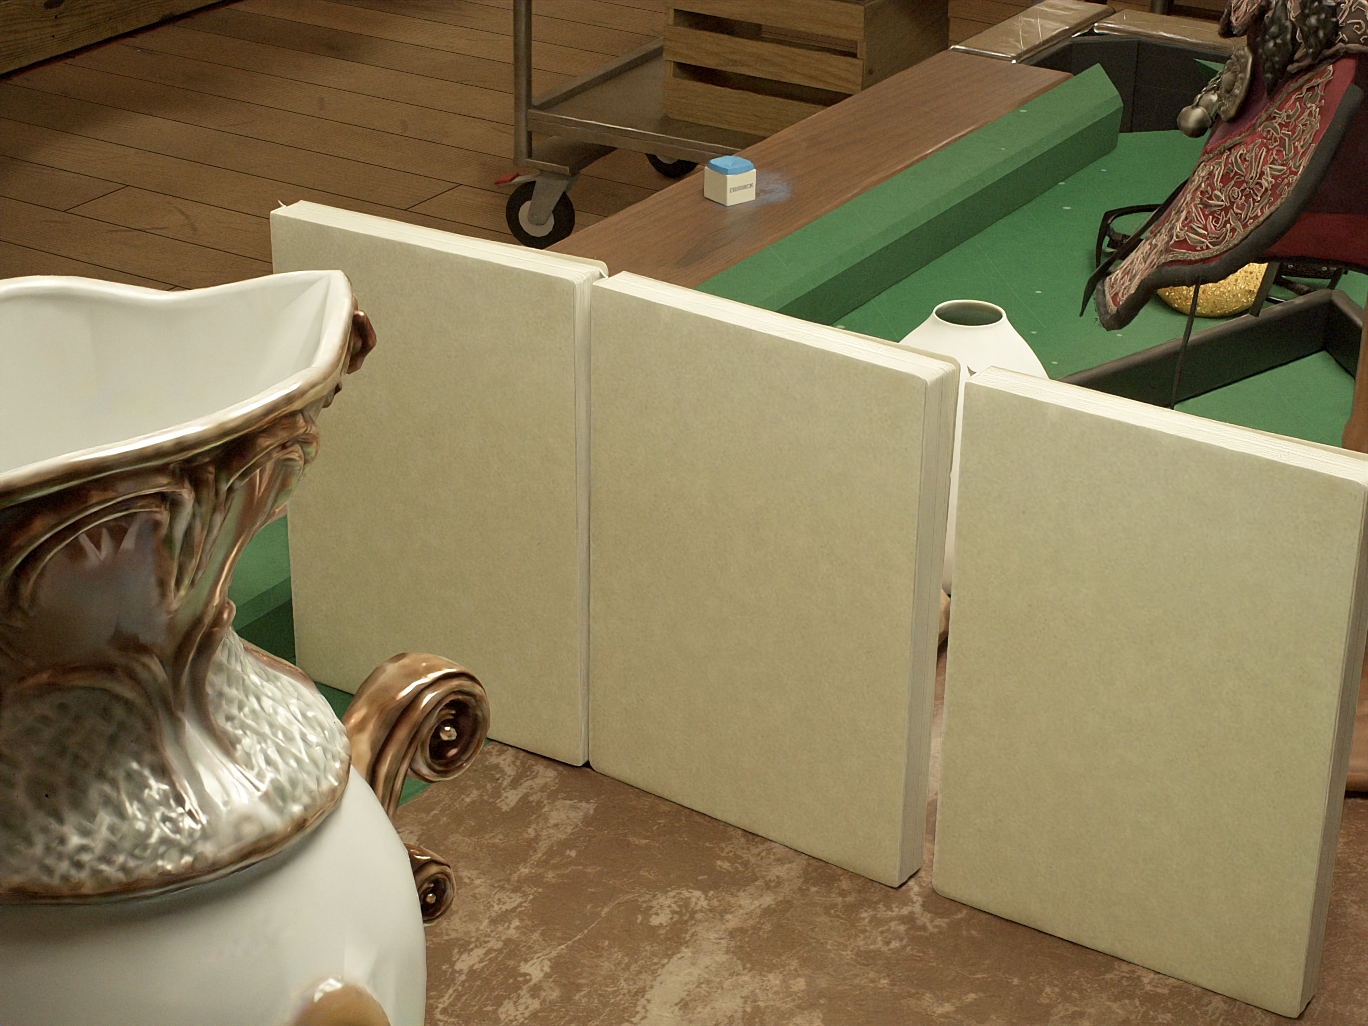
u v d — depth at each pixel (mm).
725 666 1119
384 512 1191
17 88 4686
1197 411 1541
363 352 671
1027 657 1040
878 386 1030
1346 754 999
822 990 1043
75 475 573
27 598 591
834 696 1091
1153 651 1010
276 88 4708
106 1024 612
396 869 673
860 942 1072
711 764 1141
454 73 4802
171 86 4709
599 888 1102
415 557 1190
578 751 1179
